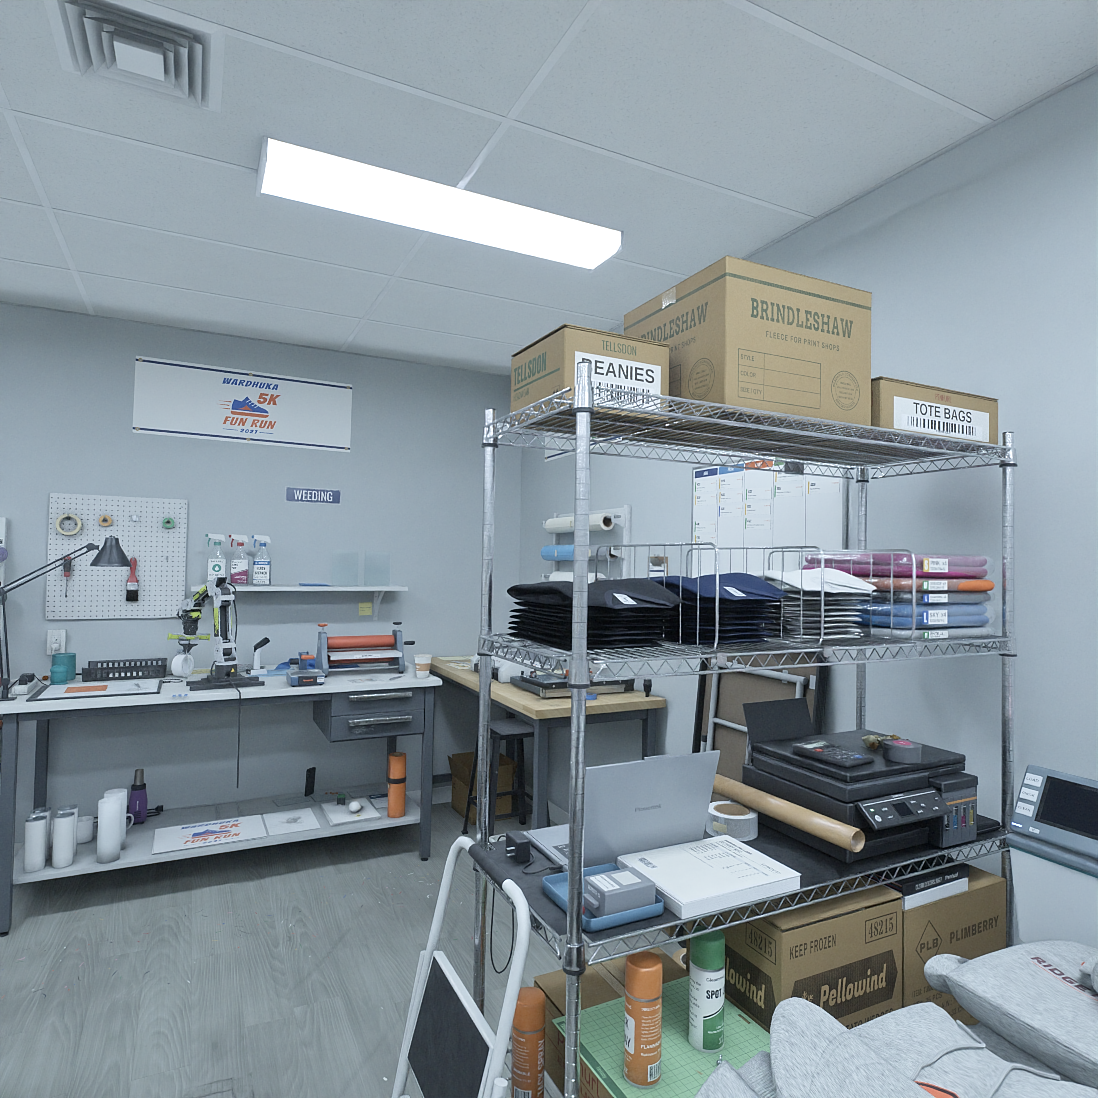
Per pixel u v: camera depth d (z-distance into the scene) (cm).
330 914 297.4
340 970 257.1
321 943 274.9
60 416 351.8
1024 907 129.1
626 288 310.3
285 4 154.3
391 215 234.4
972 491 194.5
